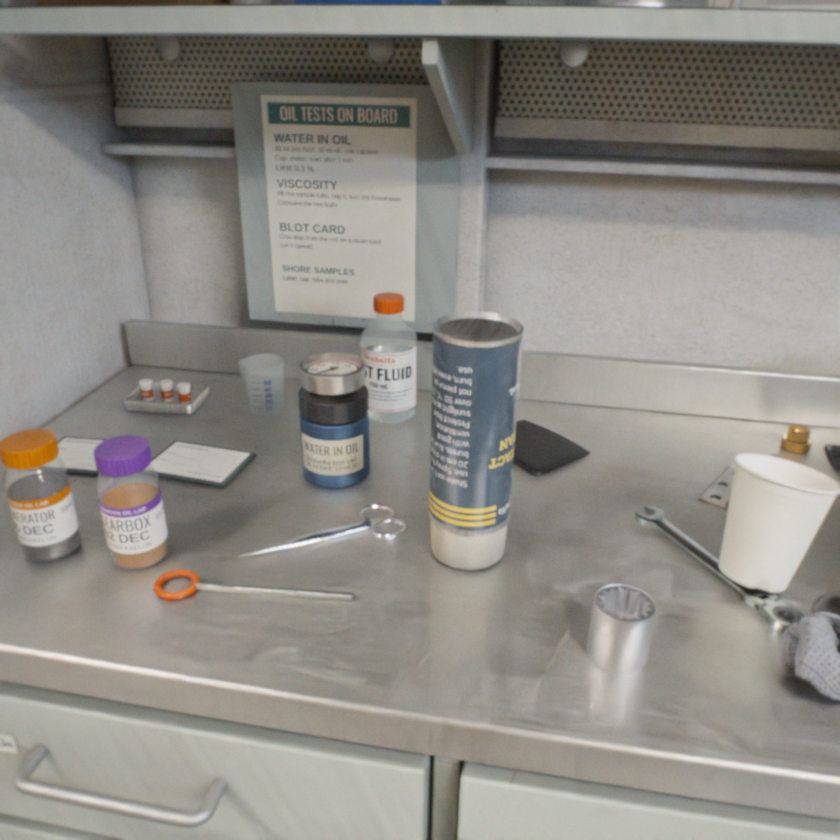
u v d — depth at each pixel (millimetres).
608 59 823
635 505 721
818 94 799
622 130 849
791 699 506
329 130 866
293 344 958
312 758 545
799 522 565
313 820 575
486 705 500
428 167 863
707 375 875
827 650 484
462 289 923
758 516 574
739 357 964
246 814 587
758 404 878
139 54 914
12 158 790
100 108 928
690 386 884
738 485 590
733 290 931
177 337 985
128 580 610
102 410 891
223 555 642
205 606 584
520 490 743
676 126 836
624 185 903
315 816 572
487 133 855
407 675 523
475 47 798
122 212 998
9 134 782
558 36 568
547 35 568
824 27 533
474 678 521
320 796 561
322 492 735
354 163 876
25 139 806
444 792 560
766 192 877
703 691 512
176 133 978
